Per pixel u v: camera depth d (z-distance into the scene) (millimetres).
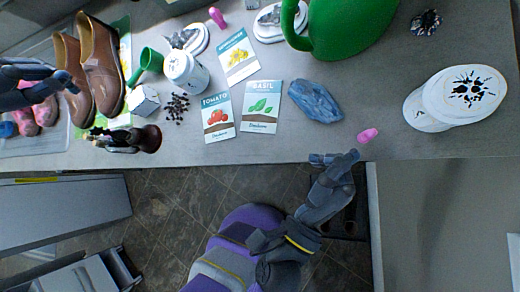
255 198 1332
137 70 474
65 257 1466
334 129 327
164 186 1652
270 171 1301
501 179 299
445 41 277
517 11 264
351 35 267
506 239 295
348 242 1103
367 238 1069
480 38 263
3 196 1113
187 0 425
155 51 450
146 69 451
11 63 229
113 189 1695
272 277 237
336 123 326
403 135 290
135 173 1796
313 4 252
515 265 270
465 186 373
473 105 206
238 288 685
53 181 1346
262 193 1314
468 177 365
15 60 234
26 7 644
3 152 809
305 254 246
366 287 1058
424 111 240
